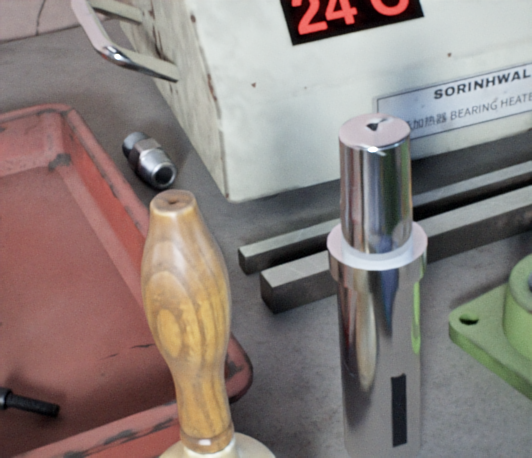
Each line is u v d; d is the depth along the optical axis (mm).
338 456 481
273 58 596
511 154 658
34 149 682
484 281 567
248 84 591
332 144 617
